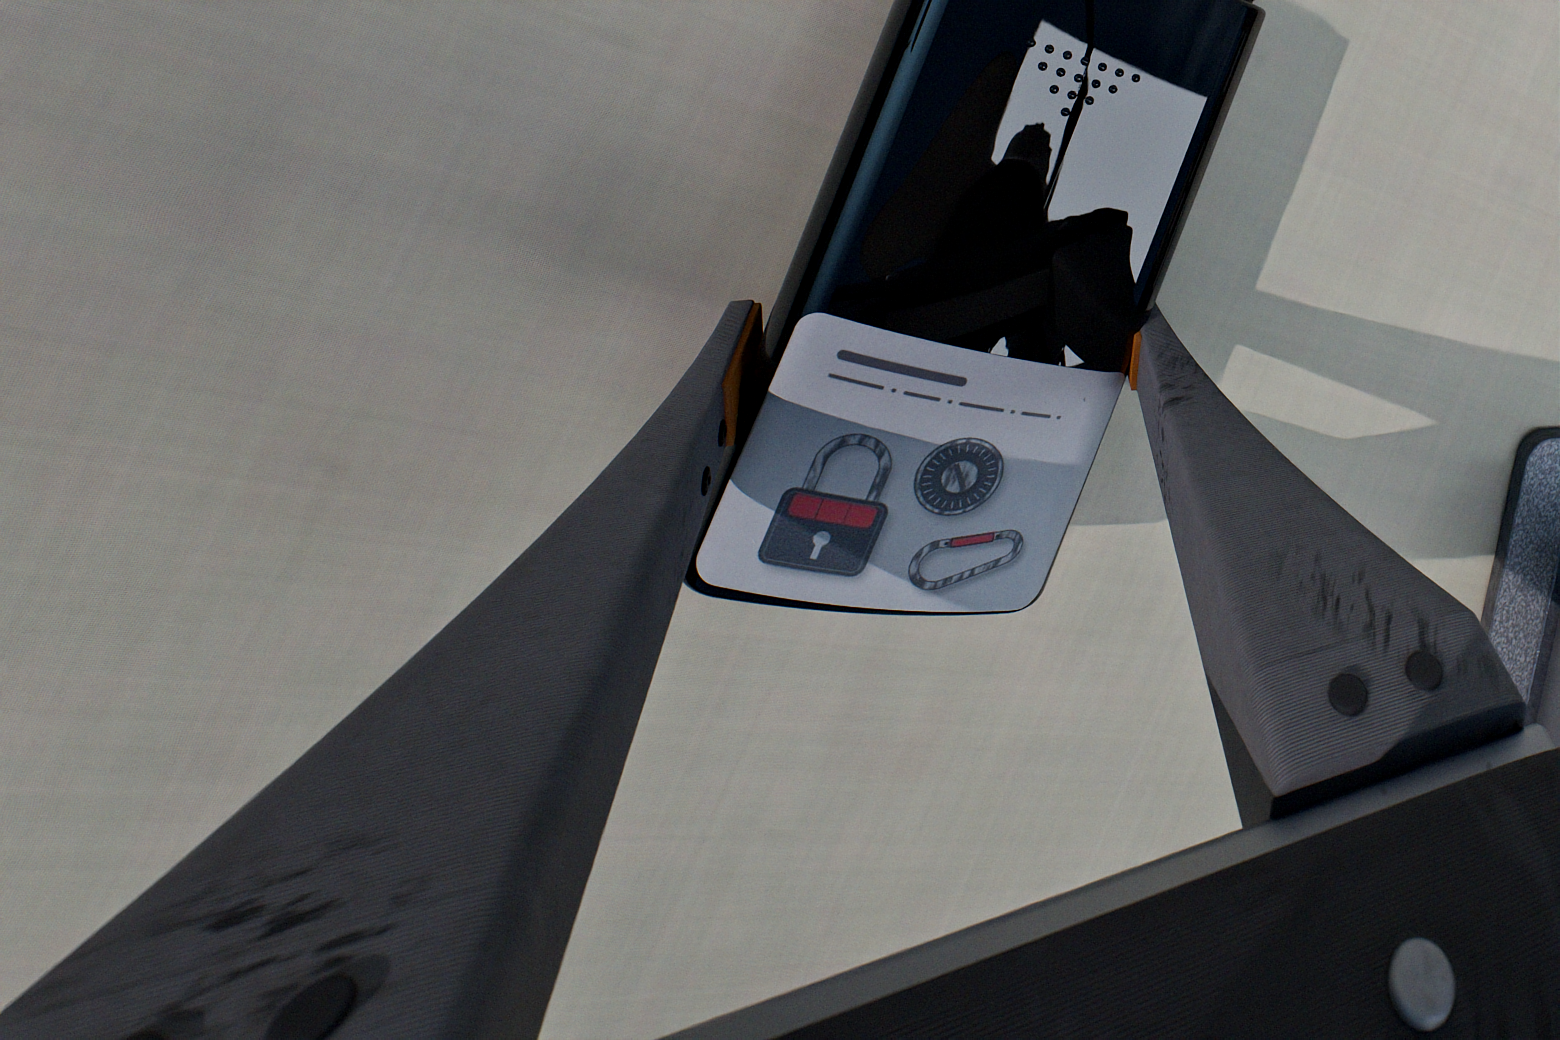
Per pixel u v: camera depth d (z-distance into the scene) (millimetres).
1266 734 95
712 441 127
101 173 123
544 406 148
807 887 177
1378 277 212
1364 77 203
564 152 144
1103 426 160
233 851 72
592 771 86
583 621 94
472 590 148
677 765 164
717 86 152
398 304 138
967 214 141
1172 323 192
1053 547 158
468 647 90
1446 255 219
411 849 74
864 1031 67
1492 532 238
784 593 138
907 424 141
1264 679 99
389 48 134
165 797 135
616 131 147
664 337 154
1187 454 131
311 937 68
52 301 123
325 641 141
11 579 125
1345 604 110
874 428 140
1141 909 77
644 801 163
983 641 185
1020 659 189
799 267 137
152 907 69
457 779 79
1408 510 225
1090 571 192
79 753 131
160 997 64
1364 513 220
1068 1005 70
